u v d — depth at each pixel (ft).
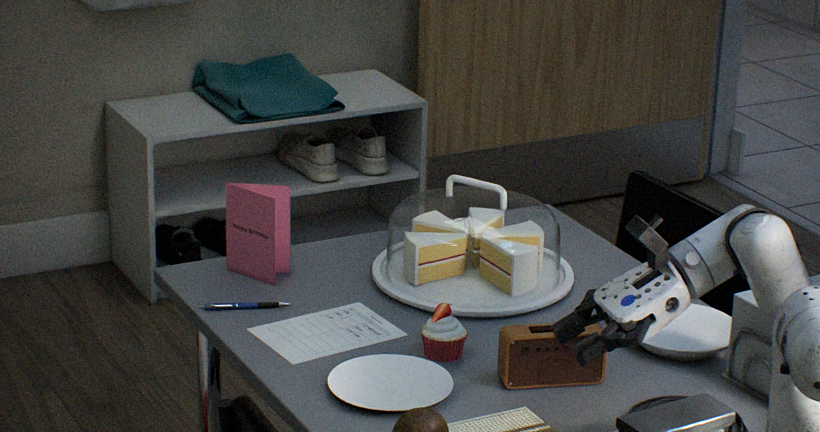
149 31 15.555
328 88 15.572
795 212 17.676
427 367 8.638
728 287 9.798
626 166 17.855
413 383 8.526
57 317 14.922
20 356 14.225
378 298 9.440
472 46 16.555
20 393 13.640
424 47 16.351
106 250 16.007
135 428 13.187
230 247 9.674
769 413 7.200
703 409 7.724
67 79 15.354
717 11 17.753
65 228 15.753
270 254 9.503
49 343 14.460
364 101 15.776
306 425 8.120
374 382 8.523
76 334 14.631
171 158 15.981
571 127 17.386
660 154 18.008
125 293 15.414
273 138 16.387
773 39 23.493
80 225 15.810
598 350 7.726
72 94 15.420
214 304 9.234
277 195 9.560
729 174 18.637
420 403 8.338
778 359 7.135
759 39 23.471
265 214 9.445
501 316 9.263
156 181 15.652
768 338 8.404
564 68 17.118
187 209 15.121
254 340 8.925
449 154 16.825
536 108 17.120
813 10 23.908
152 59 15.655
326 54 16.428
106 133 15.663
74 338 14.561
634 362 8.819
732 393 8.536
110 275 15.759
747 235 7.592
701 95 18.009
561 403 8.393
